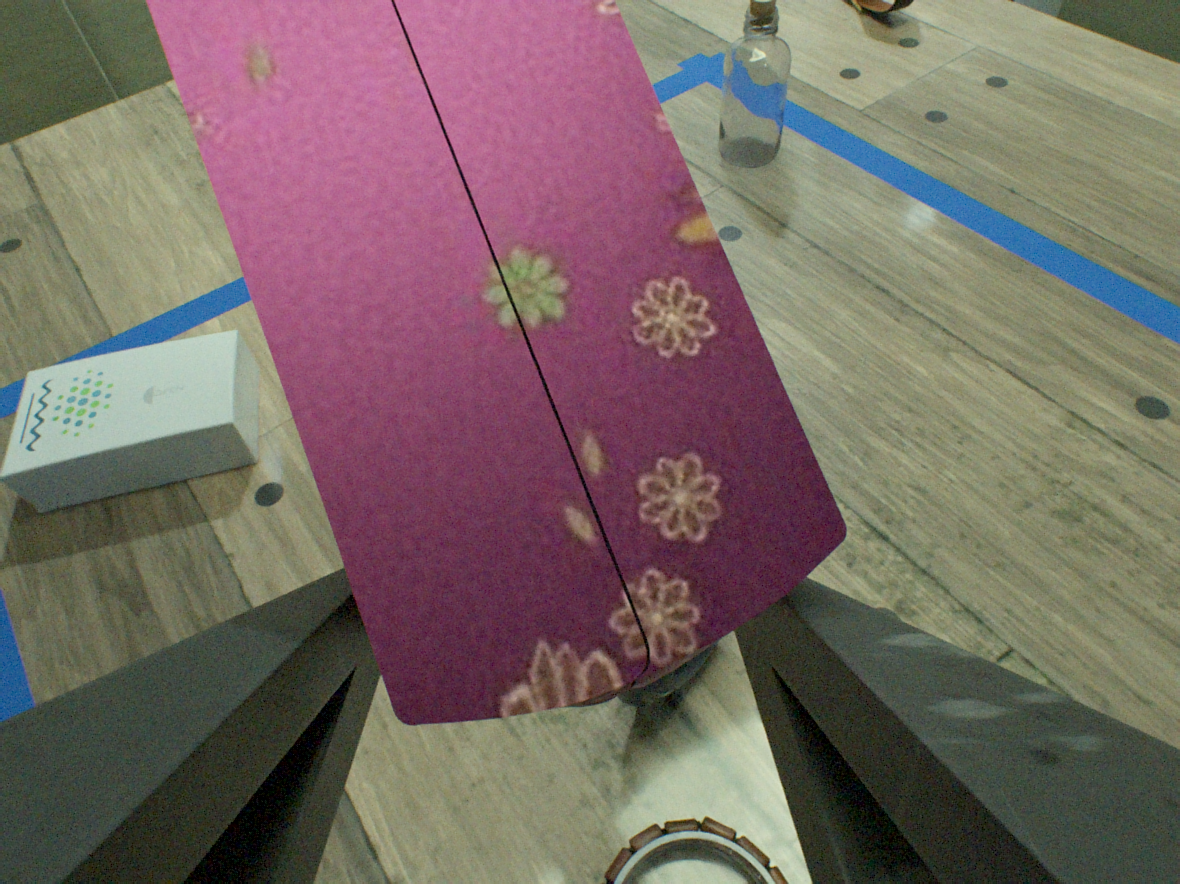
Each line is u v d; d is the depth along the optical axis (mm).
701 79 612
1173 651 328
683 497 87
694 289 93
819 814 86
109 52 1202
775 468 90
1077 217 486
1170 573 347
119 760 62
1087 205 491
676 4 686
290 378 84
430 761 326
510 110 94
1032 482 380
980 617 343
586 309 90
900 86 584
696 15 672
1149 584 345
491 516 84
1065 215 488
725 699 331
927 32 625
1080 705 69
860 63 607
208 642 82
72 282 530
